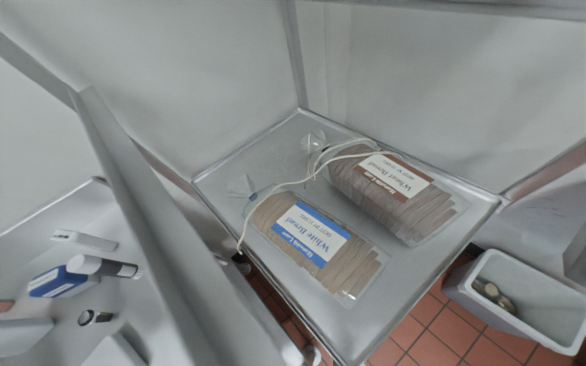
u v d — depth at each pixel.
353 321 0.352
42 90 0.358
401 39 0.614
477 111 0.604
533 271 0.749
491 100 0.562
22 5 0.296
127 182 0.192
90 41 0.357
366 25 0.657
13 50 0.270
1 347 0.341
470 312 0.940
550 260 0.774
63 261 0.477
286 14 0.468
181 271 0.132
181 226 0.152
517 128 0.564
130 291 0.404
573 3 0.205
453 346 0.897
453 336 0.914
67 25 0.332
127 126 0.472
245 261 1.289
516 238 0.816
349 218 0.456
